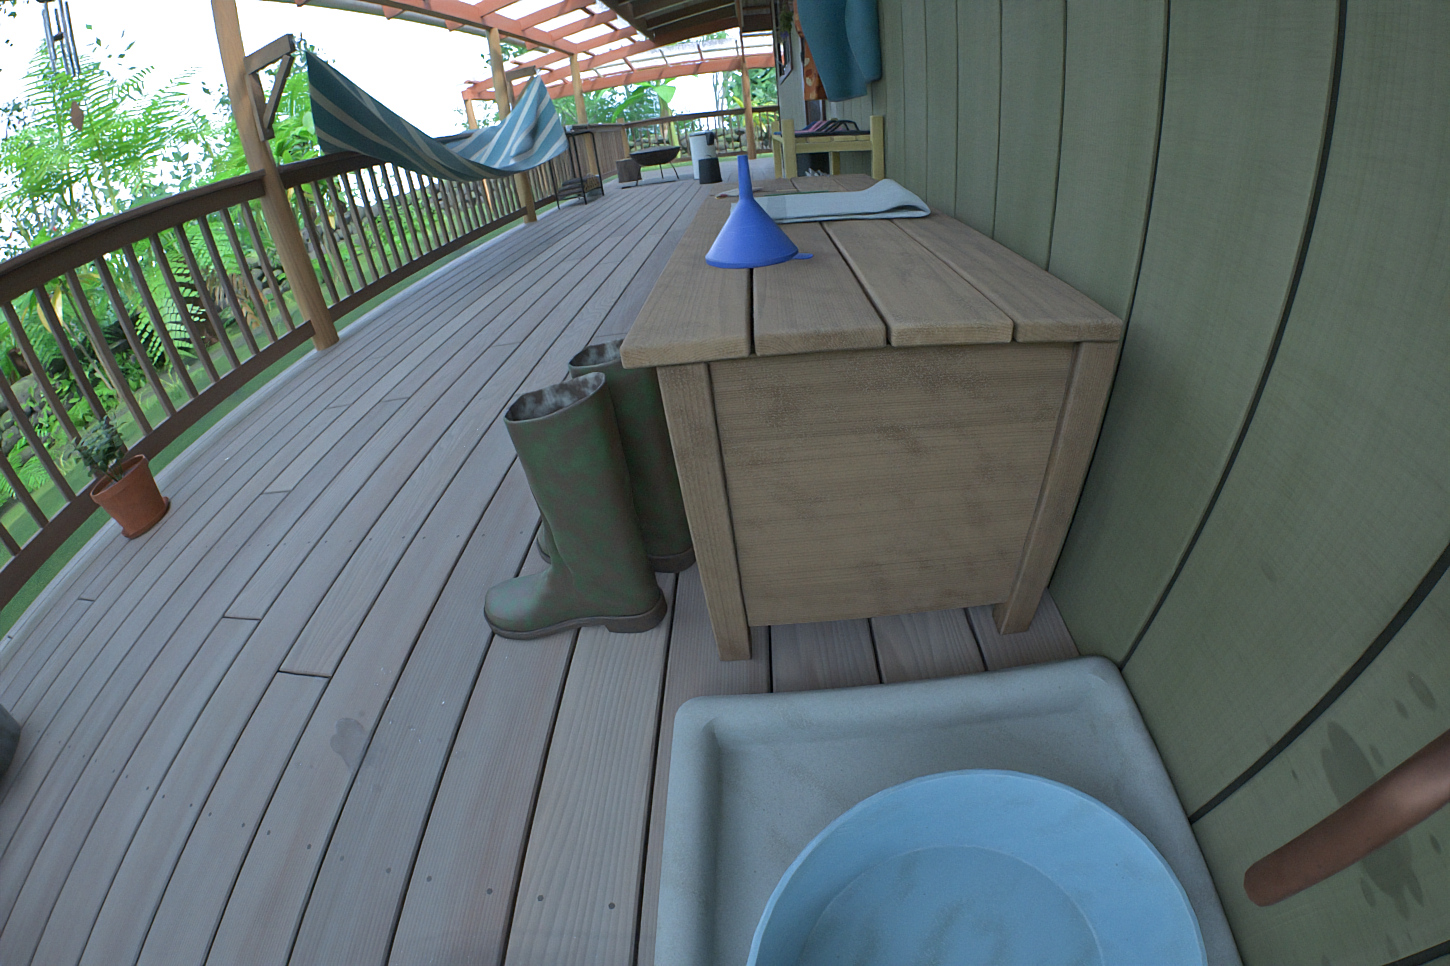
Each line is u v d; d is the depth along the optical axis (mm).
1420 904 134
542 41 4782
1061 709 553
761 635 735
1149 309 463
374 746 602
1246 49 251
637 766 587
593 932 430
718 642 676
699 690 670
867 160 1691
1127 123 426
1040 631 684
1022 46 581
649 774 580
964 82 800
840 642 713
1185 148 356
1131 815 426
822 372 468
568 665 720
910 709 540
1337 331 246
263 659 720
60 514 923
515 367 1628
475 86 6195
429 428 1352
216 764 547
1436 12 99
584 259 2867
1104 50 422
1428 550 185
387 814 524
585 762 593
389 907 431
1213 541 398
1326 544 270
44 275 814
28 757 461
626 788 564
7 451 2132
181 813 471
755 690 664
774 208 828
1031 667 554
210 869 418
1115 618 567
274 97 1554
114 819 430
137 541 1047
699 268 618
